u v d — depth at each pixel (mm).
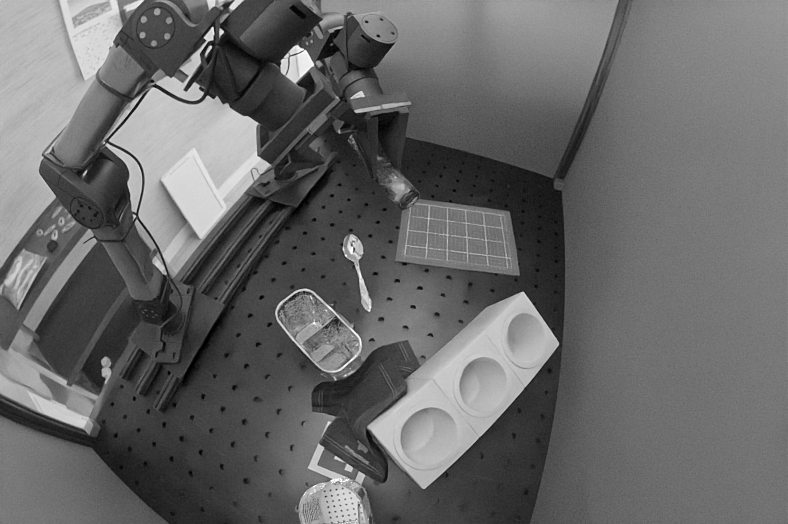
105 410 451
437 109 938
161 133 1365
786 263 116
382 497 430
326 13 399
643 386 293
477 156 1009
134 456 409
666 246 327
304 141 298
